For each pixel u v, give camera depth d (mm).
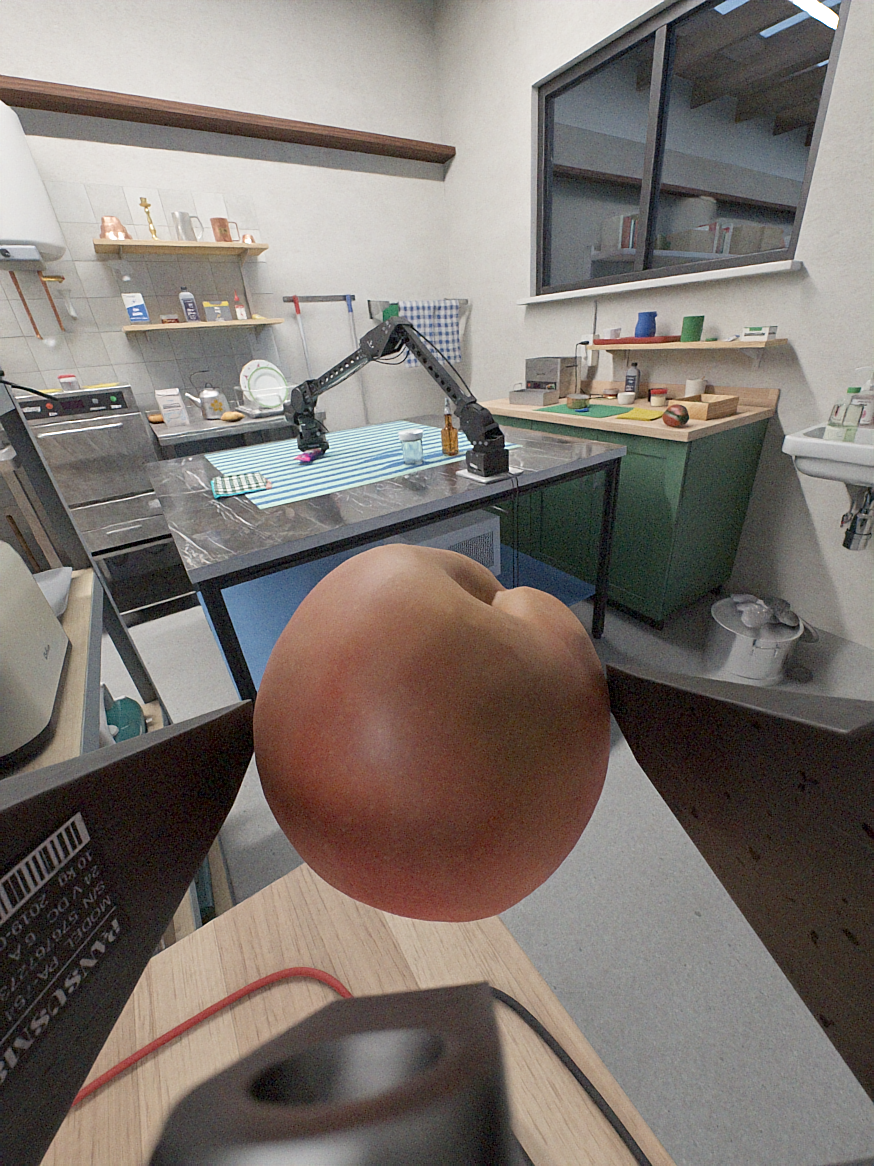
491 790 74
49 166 1983
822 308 1616
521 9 2159
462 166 2775
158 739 73
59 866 55
